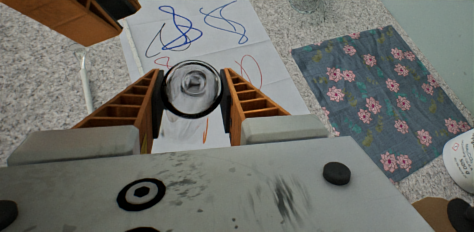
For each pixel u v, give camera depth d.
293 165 0.068
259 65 0.452
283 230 0.051
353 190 0.062
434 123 0.486
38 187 0.055
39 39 0.377
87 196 0.054
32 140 0.071
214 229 0.050
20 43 0.368
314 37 0.521
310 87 0.456
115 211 0.052
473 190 0.419
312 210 0.056
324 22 0.550
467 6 0.494
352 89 0.477
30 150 0.068
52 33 0.387
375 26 0.587
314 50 0.502
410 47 0.581
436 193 0.416
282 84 0.444
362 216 0.056
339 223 0.054
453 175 0.429
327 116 0.435
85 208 0.052
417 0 0.570
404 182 0.411
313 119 0.094
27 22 0.386
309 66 0.479
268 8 0.529
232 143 0.119
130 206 0.053
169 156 0.067
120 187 0.057
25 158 0.067
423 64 0.563
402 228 0.054
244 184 0.061
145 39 0.421
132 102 0.110
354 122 0.442
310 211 0.056
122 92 0.112
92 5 0.110
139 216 0.051
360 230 0.053
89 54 0.385
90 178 0.059
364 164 0.071
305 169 0.067
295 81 0.455
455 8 0.512
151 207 0.053
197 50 0.435
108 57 0.390
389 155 0.428
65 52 0.378
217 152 0.070
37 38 0.377
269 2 0.538
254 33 0.485
